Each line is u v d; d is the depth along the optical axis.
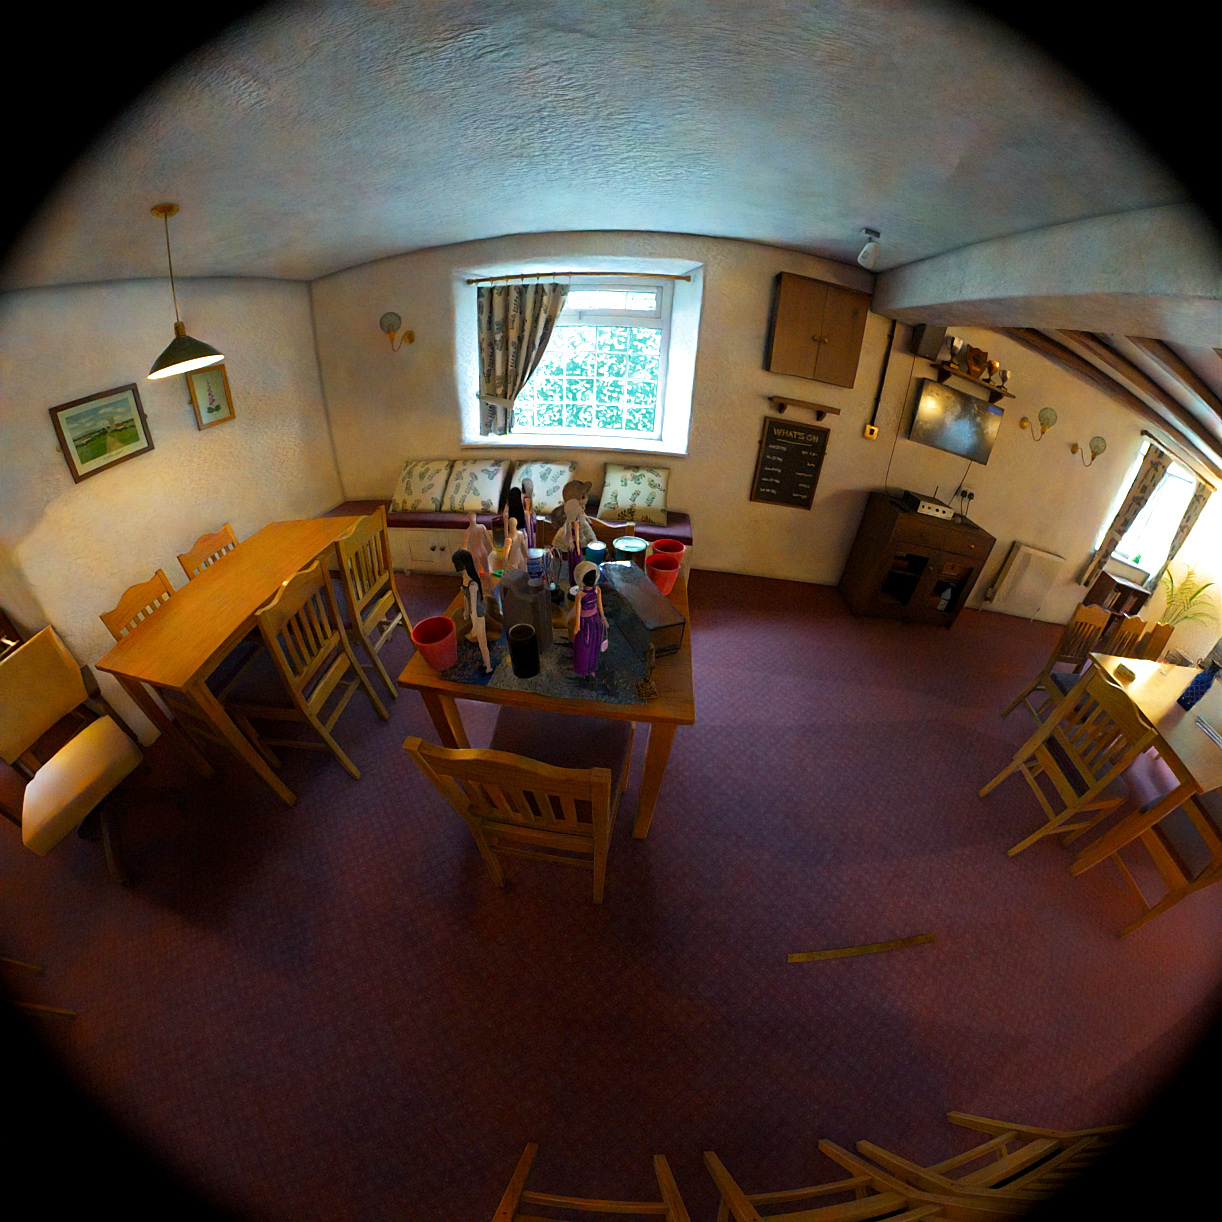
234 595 1.100
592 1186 0.417
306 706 1.124
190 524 1.431
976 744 1.603
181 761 1.217
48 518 0.646
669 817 1.370
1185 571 1.945
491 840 1.066
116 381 0.794
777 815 1.373
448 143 0.660
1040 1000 0.603
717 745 1.646
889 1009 0.751
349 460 2.560
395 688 1.789
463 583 0.755
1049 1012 0.556
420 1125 0.491
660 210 1.287
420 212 1.140
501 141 0.697
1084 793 0.857
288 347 1.775
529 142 0.721
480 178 0.927
